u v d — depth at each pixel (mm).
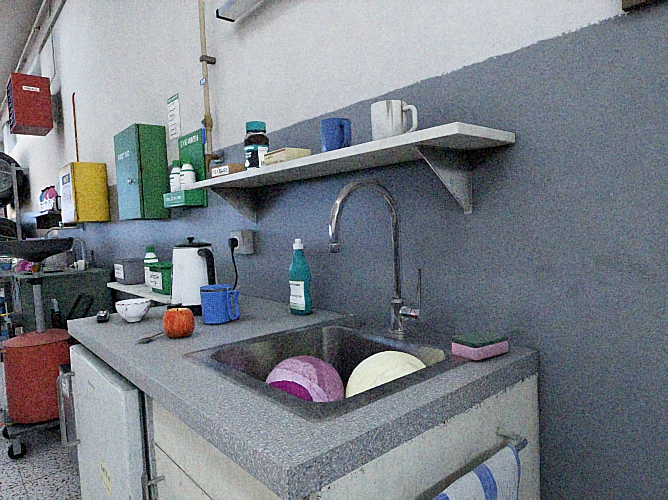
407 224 1113
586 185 797
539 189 860
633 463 773
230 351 987
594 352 807
